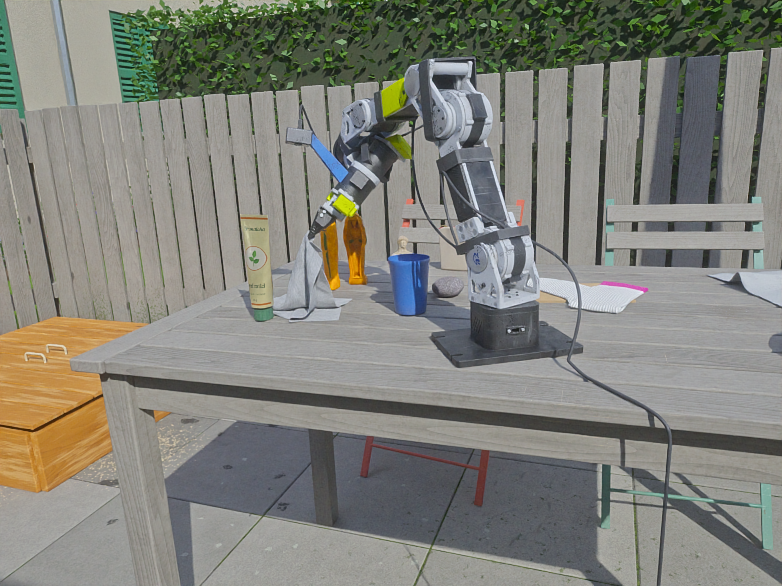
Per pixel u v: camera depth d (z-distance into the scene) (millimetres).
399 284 1010
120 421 921
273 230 2664
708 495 1735
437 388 724
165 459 2082
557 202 2222
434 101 843
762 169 1976
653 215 1711
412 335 922
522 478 1862
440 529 1642
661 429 678
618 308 977
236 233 2733
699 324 910
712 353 794
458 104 805
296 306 1061
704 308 988
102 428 2102
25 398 2046
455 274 1310
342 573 1490
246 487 1883
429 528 1646
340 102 2410
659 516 1652
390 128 1002
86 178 2949
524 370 766
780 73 1894
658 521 1631
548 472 1888
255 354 877
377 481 1883
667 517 1646
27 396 2062
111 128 2824
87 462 2047
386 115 932
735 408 639
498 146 2243
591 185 2167
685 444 674
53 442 1916
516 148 2225
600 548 1536
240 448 2127
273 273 1406
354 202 1010
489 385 726
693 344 829
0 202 2898
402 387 732
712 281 1153
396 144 996
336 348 880
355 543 1599
